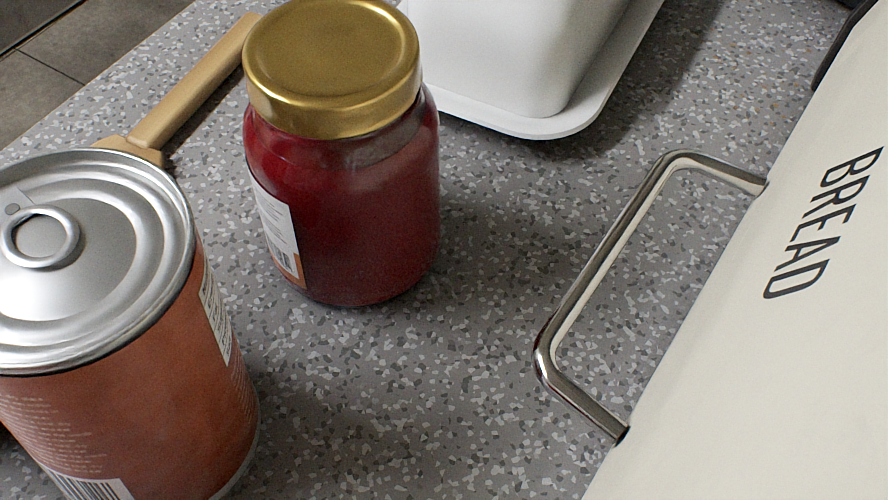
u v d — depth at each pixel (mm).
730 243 323
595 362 345
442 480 317
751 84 440
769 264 263
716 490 198
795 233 258
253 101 296
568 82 409
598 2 409
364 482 316
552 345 284
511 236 383
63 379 226
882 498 168
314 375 342
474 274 371
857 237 235
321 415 332
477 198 396
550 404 335
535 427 329
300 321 357
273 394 337
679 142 416
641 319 357
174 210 253
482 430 328
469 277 370
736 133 420
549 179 403
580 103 418
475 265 374
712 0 480
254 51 294
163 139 410
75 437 249
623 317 358
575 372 343
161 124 411
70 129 423
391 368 344
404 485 316
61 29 1881
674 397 249
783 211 285
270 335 353
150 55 454
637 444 250
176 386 255
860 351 200
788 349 219
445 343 351
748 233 305
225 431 293
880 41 330
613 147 414
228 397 288
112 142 407
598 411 273
